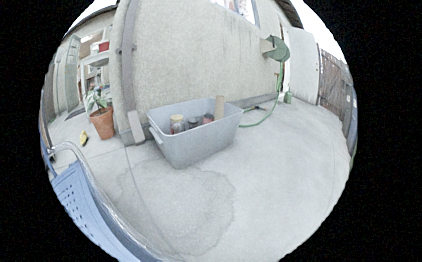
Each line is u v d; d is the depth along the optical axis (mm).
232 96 1080
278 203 314
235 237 226
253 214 302
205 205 363
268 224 240
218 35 735
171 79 686
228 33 775
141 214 297
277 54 969
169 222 289
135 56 502
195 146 510
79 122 940
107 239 64
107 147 622
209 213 331
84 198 137
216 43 757
